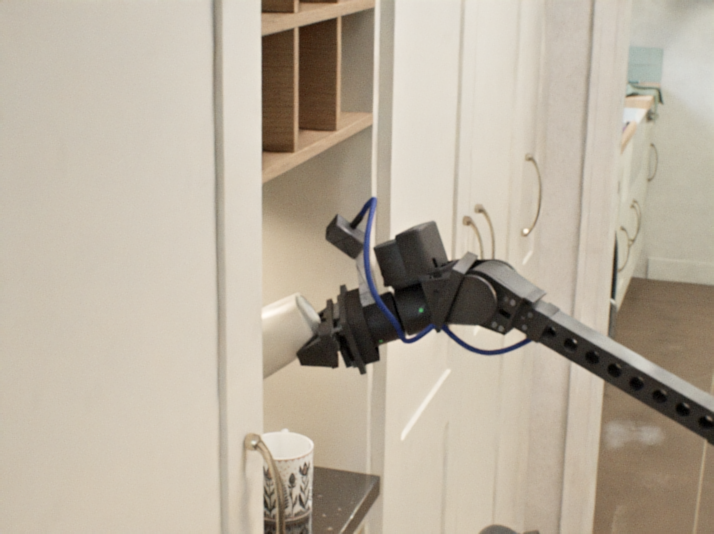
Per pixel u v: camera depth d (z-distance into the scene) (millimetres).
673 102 5652
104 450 962
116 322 960
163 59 992
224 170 1111
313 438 1753
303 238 1678
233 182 1133
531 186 2776
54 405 883
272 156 1325
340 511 1632
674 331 5165
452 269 1436
